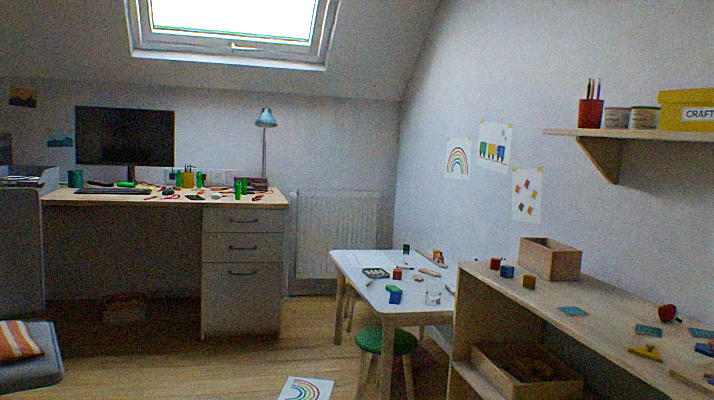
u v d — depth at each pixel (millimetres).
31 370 1339
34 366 1357
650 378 943
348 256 2639
